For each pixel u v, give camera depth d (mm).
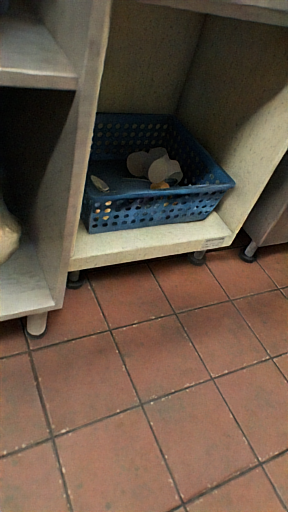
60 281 564
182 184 908
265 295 909
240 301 874
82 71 355
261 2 458
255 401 706
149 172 841
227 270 937
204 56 844
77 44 356
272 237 887
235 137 794
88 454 574
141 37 796
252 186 770
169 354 727
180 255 932
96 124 846
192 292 855
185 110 932
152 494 559
